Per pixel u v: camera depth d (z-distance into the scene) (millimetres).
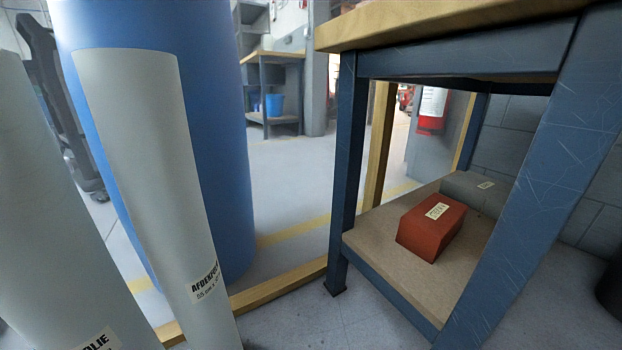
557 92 134
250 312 499
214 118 405
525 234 167
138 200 186
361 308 509
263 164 1535
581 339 395
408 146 1503
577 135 129
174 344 412
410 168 1294
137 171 176
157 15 289
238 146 496
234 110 460
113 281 198
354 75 329
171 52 314
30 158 128
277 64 2567
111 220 845
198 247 243
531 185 158
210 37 362
